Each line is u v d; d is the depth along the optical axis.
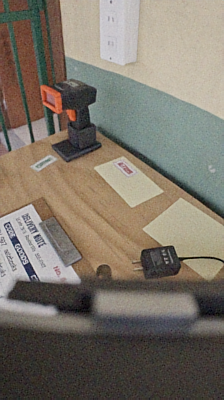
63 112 0.805
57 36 0.624
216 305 0.058
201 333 0.050
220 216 0.482
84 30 0.544
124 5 0.375
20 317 0.053
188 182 0.515
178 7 0.343
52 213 0.444
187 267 0.370
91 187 0.497
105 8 0.409
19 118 2.095
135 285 0.060
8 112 1.996
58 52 0.658
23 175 0.524
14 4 1.533
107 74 0.560
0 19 0.579
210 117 0.400
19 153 0.583
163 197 0.478
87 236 0.412
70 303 0.059
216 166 0.437
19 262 0.371
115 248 0.396
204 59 0.356
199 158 0.462
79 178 0.516
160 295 0.057
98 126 0.697
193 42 0.355
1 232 0.411
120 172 0.530
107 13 0.410
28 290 0.062
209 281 0.062
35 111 2.163
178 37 0.371
